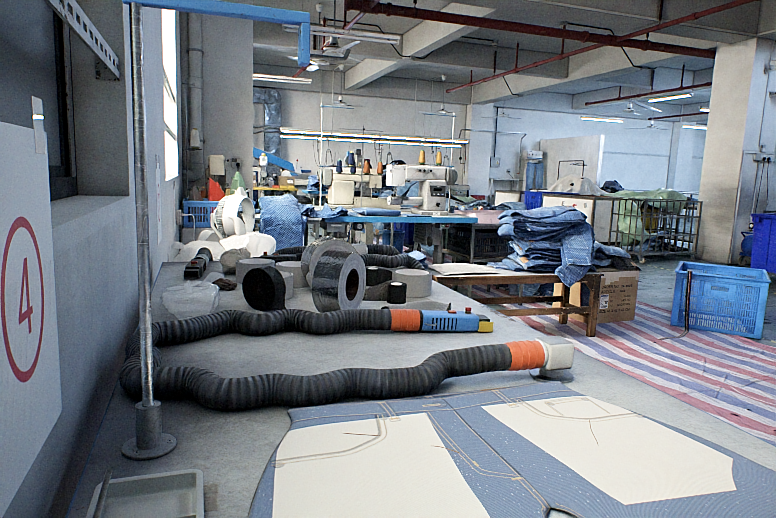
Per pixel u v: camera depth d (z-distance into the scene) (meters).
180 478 0.518
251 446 0.616
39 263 0.523
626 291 4.254
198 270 1.509
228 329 1.031
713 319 4.051
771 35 7.047
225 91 5.197
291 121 13.500
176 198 3.722
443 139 14.323
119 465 0.567
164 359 0.882
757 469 0.598
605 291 4.170
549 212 3.713
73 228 0.672
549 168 15.423
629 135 16.787
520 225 3.598
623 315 4.280
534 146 15.787
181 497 0.510
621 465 0.594
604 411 0.733
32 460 0.493
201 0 0.547
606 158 16.647
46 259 0.548
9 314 0.439
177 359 0.885
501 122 15.333
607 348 3.574
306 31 0.580
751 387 2.971
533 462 0.593
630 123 16.730
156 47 2.097
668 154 17.378
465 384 0.823
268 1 8.054
